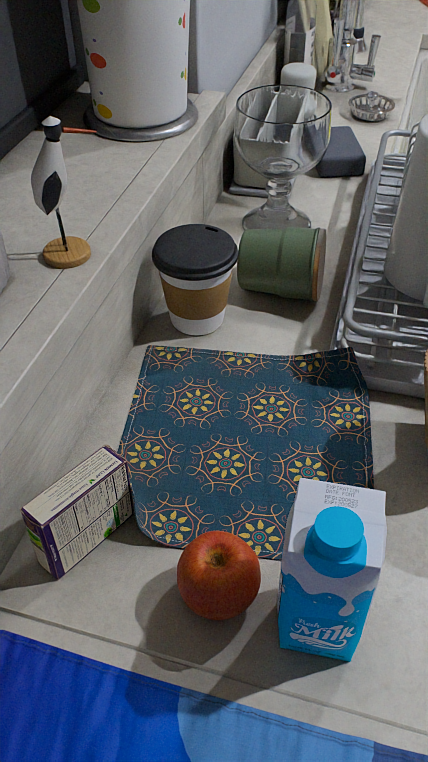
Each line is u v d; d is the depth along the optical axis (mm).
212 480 638
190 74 872
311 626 481
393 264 778
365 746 475
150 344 773
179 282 723
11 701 500
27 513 528
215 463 652
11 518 571
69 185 722
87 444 671
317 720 490
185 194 844
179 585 528
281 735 483
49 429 607
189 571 516
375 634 535
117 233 657
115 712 494
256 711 494
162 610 550
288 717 492
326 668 516
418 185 706
